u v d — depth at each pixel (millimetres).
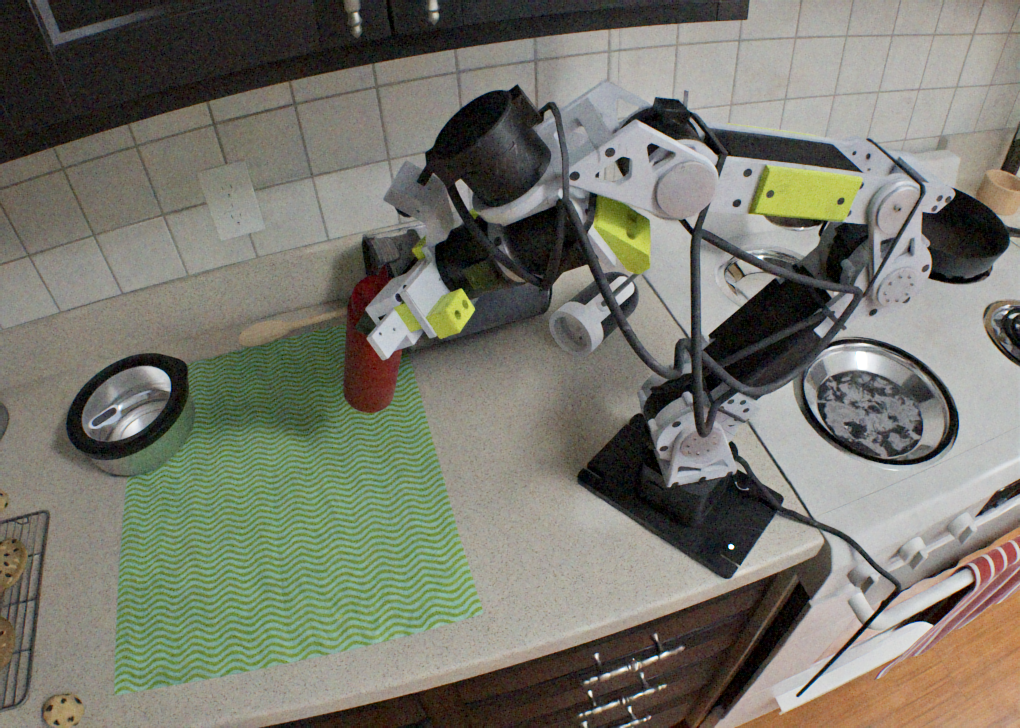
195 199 853
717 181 414
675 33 893
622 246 449
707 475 658
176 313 945
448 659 620
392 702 679
